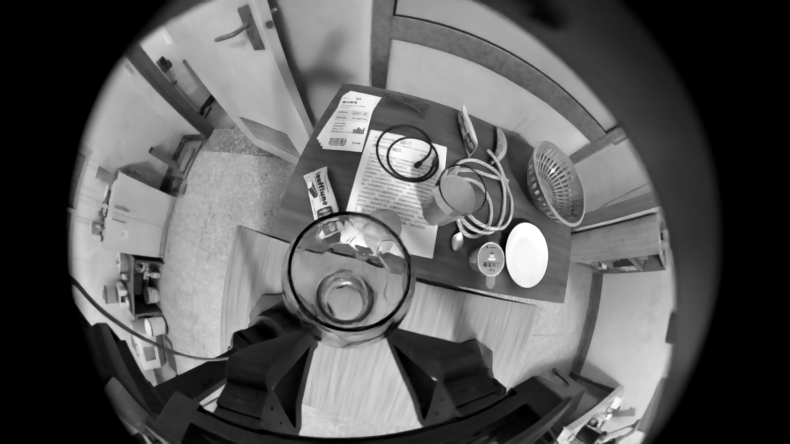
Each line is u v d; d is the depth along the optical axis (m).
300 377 0.076
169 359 0.670
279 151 0.991
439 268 0.412
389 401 0.404
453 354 0.067
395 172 0.427
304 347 0.088
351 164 0.426
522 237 0.442
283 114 0.538
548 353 1.134
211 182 1.045
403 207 0.423
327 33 0.363
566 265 0.459
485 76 0.418
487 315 0.470
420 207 0.428
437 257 0.415
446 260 0.416
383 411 0.396
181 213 0.963
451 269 0.414
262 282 0.419
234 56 0.249
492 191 0.457
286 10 0.231
